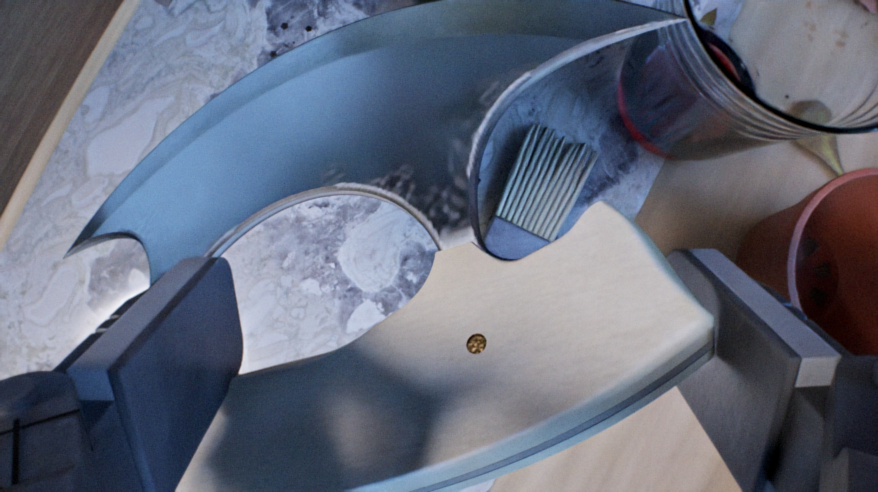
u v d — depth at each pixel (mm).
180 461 75
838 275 267
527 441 73
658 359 69
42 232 274
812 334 66
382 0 280
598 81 276
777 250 216
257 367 269
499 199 262
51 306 272
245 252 273
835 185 206
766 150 275
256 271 272
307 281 272
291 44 279
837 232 261
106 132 277
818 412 59
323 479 79
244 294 272
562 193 261
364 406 82
